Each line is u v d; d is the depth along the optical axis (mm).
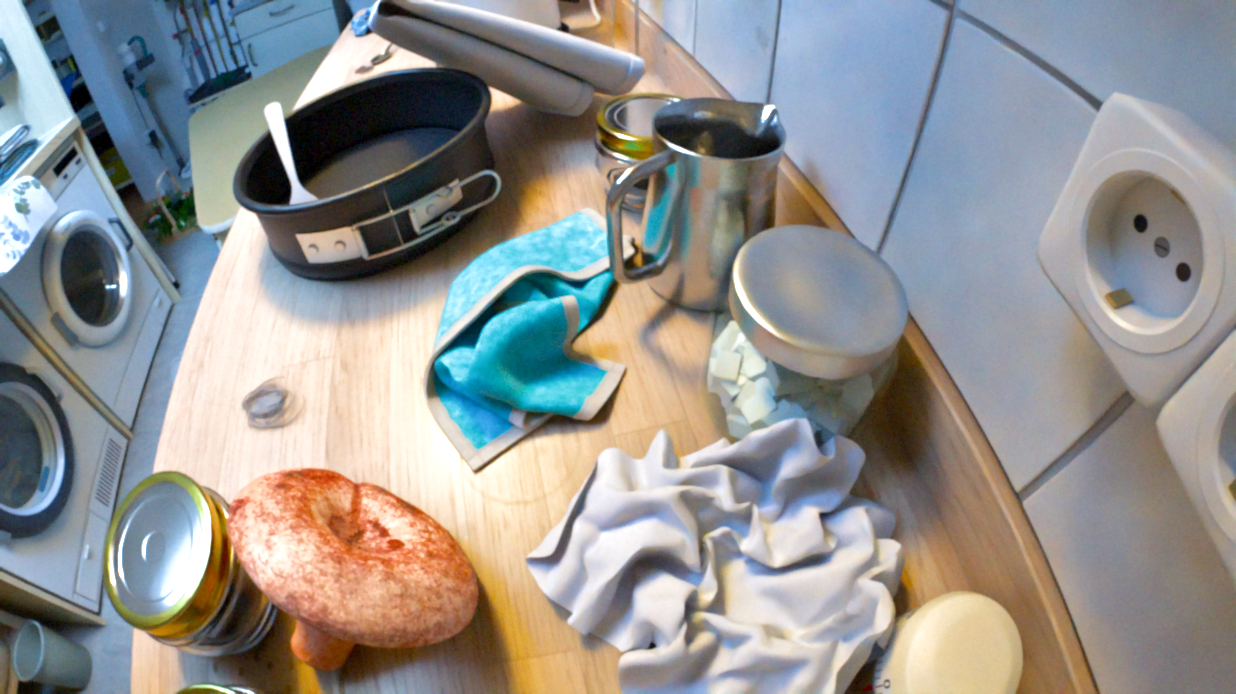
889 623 155
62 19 1282
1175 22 71
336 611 143
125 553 160
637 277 308
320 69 677
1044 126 139
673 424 281
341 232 325
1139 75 91
